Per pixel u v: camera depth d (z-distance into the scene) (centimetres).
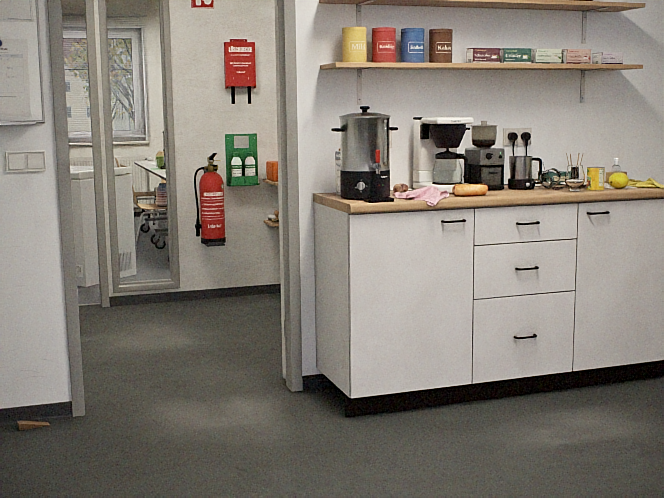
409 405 375.8
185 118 578.7
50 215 358.0
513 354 381.3
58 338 366.3
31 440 345.2
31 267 358.6
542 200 372.3
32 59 345.7
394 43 377.4
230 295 605.7
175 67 571.8
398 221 354.8
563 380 398.9
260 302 587.6
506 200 366.8
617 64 406.4
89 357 461.2
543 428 351.7
